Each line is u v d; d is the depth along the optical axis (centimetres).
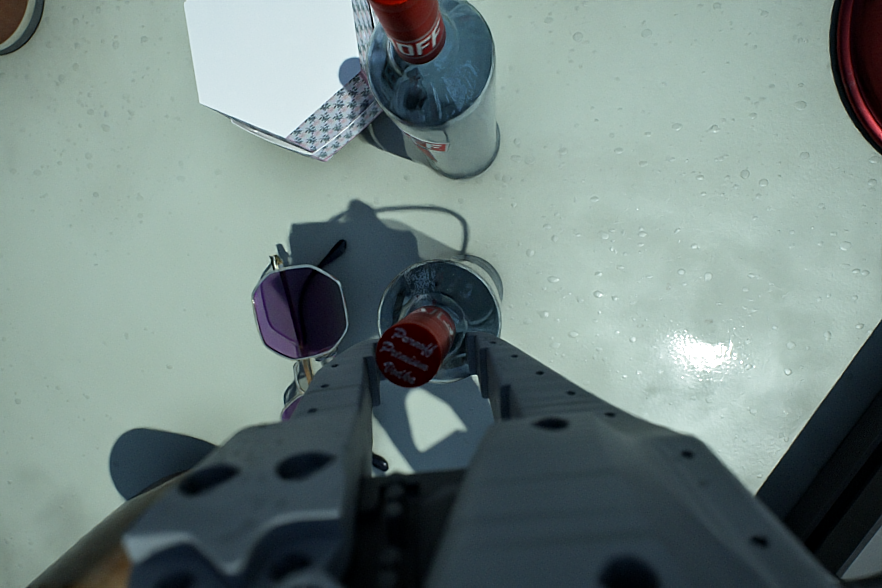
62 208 28.3
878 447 21.0
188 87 26.4
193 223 27.1
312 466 5.1
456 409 25.6
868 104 21.0
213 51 20.2
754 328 22.9
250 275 26.8
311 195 25.8
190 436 28.4
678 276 23.2
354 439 5.5
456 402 25.6
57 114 27.8
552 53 23.2
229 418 27.8
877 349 22.1
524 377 9.0
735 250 22.7
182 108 26.5
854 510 20.3
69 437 29.7
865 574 19.3
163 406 28.5
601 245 23.6
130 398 28.8
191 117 26.5
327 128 21.7
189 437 28.4
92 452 29.6
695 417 23.7
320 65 19.5
